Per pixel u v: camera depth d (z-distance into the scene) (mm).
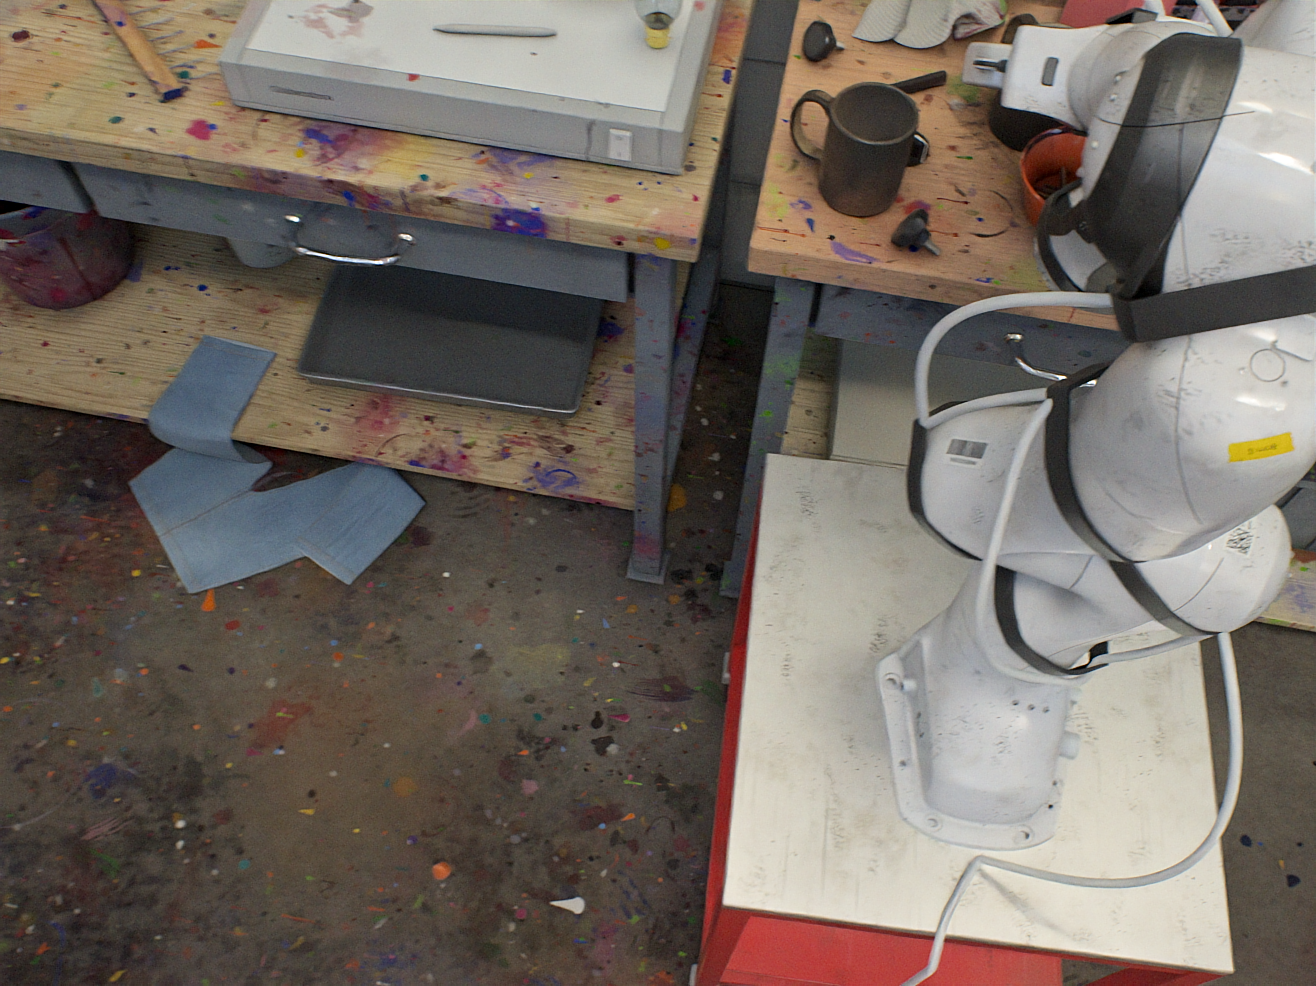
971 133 1219
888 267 1130
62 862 1664
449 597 1877
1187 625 806
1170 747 1100
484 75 1156
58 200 1351
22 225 1689
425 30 1186
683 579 1902
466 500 1964
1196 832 1062
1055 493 694
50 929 1620
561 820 1709
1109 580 798
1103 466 633
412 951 1617
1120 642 1151
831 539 1199
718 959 1272
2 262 1762
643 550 1826
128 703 1779
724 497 1978
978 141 1214
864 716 1108
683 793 1732
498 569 1903
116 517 1933
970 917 1021
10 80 1225
